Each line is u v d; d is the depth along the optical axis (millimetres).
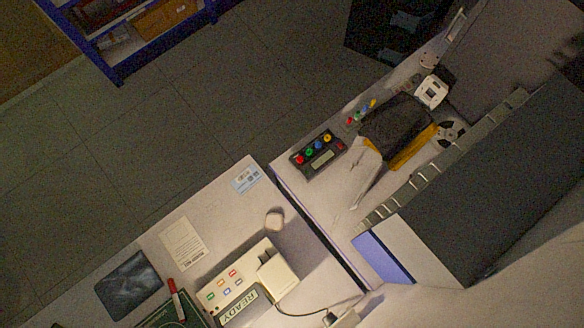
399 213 586
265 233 1170
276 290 1020
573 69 802
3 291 1870
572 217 500
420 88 1169
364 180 1156
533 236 544
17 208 1991
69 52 2268
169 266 1144
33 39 2298
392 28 1926
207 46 2274
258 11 2344
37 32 2313
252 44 2275
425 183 740
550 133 623
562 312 336
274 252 1105
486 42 944
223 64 2236
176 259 1148
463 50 1024
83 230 1955
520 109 636
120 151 2081
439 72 1164
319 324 1093
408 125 1186
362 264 1083
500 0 838
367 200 1138
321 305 1108
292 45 2271
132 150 2082
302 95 2173
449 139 1180
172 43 2243
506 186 597
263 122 2125
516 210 586
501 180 600
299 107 2150
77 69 2234
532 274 443
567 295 353
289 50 2261
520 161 609
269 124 2121
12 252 1927
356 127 1207
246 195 1206
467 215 584
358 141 1193
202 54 2258
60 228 1959
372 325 768
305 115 2135
